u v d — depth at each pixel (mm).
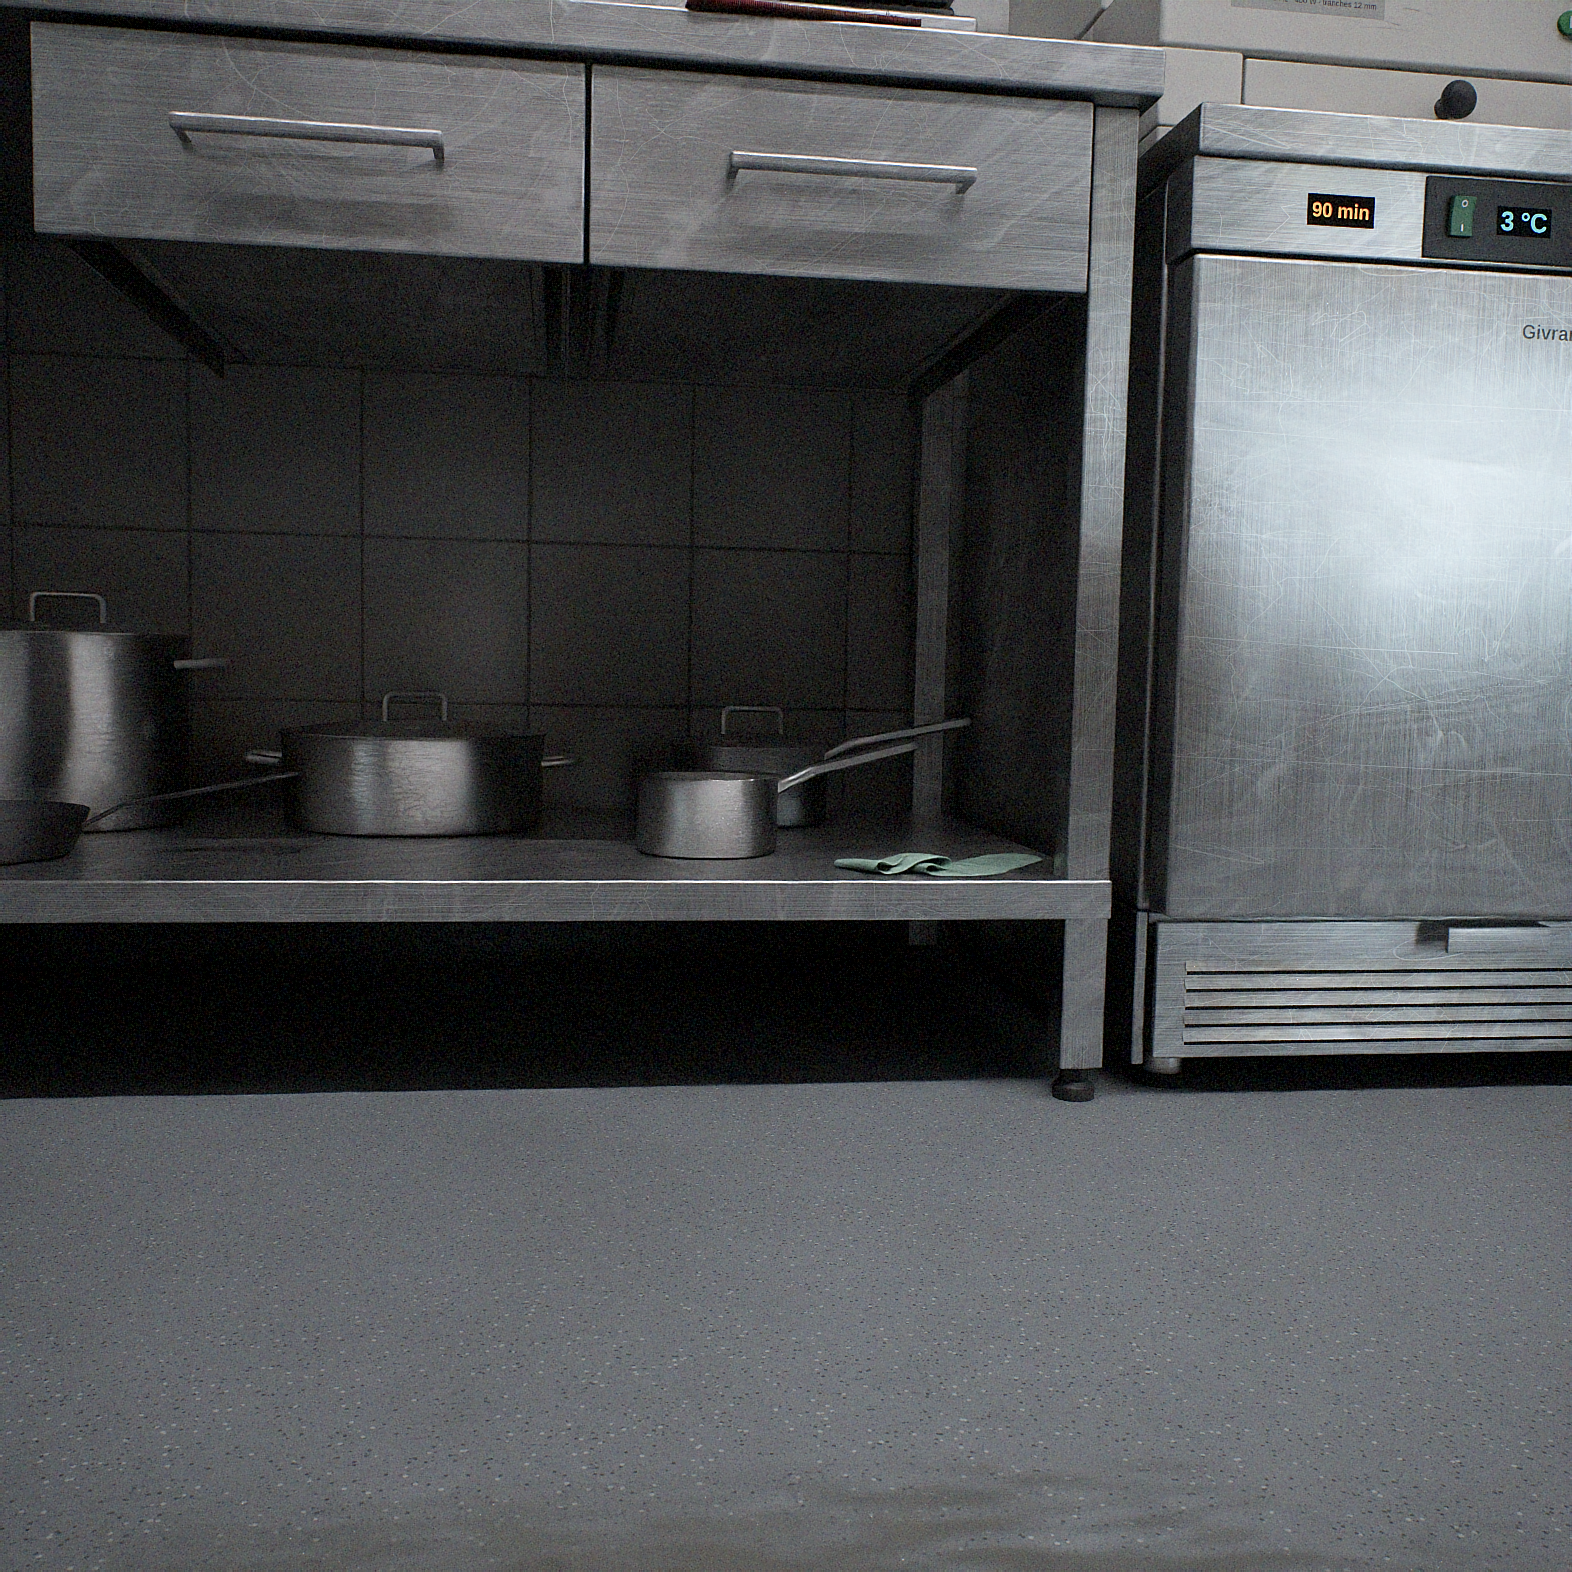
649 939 1959
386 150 1185
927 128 1243
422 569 1876
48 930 1852
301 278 1357
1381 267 1276
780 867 1377
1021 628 1705
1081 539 1309
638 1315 892
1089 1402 797
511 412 1876
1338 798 1309
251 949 1887
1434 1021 1398
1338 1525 686
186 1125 1233
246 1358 827
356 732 1549
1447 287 1285
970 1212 1073
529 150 1200
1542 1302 938
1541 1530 686
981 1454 742
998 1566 650
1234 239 1259
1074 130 1261
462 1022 1602
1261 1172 1172
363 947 1907
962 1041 1565
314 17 1158
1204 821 1294
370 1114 1273
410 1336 858
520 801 1618
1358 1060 1521
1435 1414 792
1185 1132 1270
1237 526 1276
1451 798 1325
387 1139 1208
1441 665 1313
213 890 1228
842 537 1948
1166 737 1302
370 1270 949
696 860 1414
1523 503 1311
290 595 1857
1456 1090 1418
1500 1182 1160
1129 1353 856
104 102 1153
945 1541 667
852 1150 1205
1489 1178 1169
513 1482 708
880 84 1245
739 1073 1425
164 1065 1411
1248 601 1283
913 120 1241
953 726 1711
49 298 1790
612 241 1215
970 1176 1149
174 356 1815
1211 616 1279
